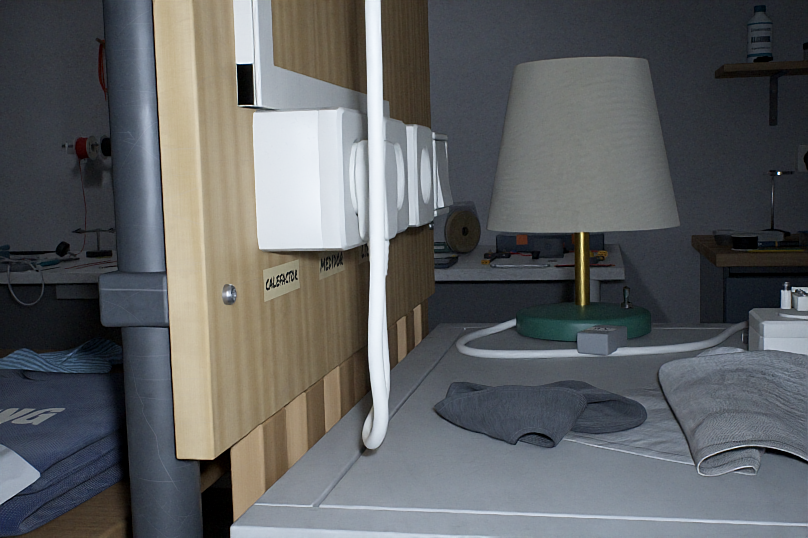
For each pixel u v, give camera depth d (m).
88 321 3.129
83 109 3.058
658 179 0.864
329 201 0.483
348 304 0.668
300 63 0.565
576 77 0.850
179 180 0.425
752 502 0.452
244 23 0.461
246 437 0.499
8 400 0.741
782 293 0.713
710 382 0.600
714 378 0.609
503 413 0.559
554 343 0.876
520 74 0.887
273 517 0.450
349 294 0.671
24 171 3.118
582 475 0.498
